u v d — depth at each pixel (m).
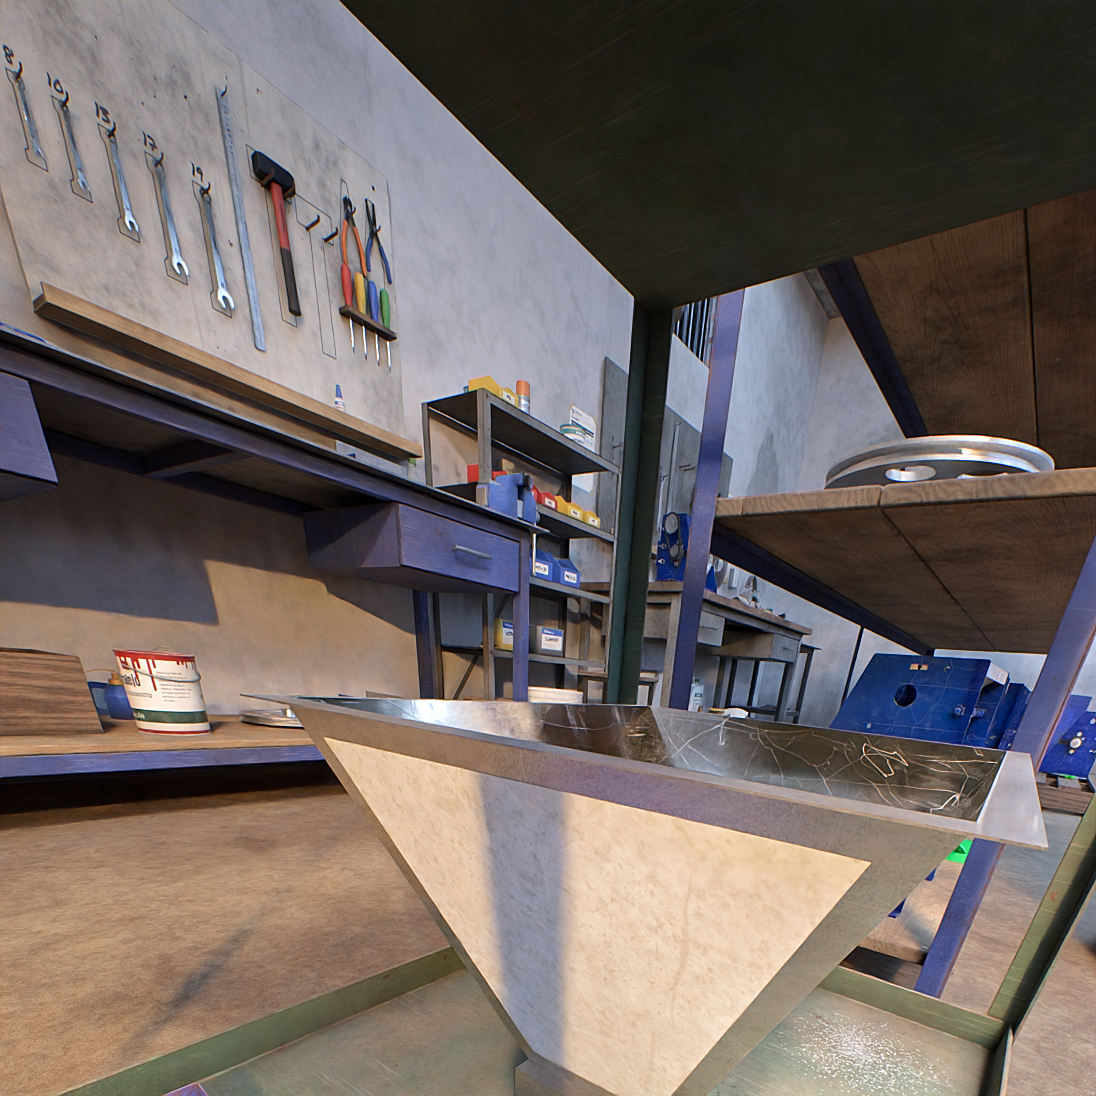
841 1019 0.625
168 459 1.500
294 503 1.902
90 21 1.324
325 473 1.448
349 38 1.700
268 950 0.904
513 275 2.317
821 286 3.950
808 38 0.306
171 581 1.794
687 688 0.835
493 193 2.155
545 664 3.178
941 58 0.309
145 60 1.404
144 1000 0.753
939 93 0.327
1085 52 0.300
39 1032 0.676
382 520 1.667
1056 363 0.987
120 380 1.111
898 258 0.789
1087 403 1.101
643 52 0.321
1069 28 0.290
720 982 0.261
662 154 0.382
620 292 2.749
